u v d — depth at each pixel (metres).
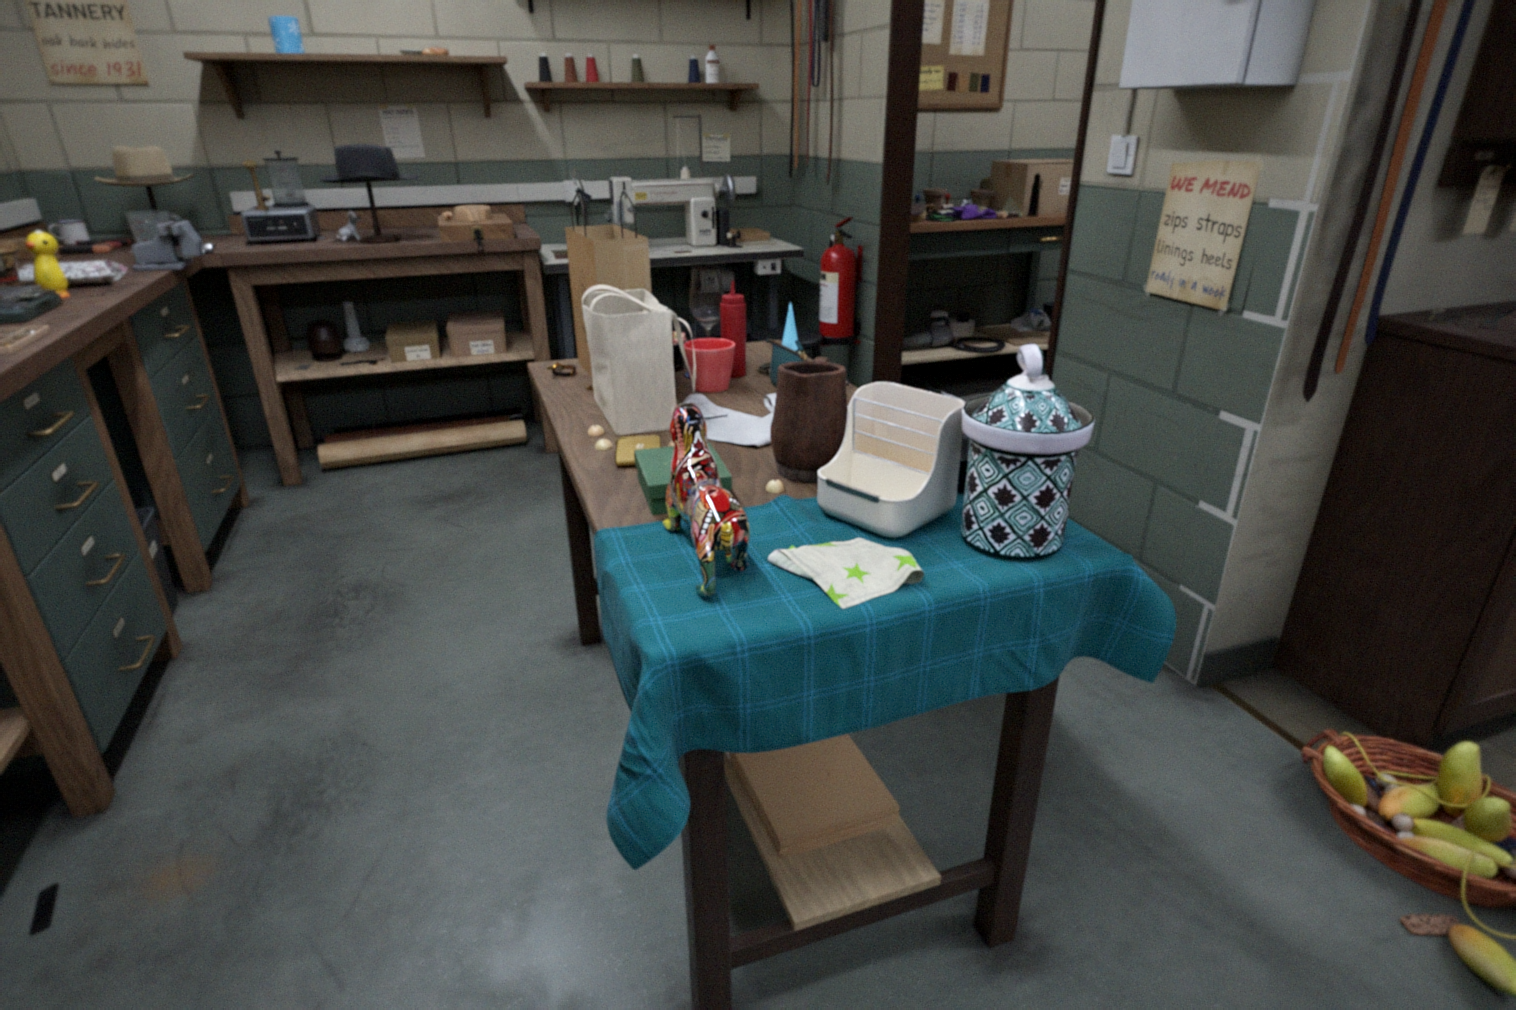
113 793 1.785
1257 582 2.030
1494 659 1.770
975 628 1.063
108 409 2.346
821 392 1.288
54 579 1.674
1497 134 1.602
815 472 1.339
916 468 1.279
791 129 3.821
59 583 1.690
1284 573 2.052
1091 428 1.048
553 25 3.451
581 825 1.706
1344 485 1.927
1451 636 1.757
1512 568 1.638
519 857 1.633
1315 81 1.603
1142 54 1.787
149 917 1.515
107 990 1.389
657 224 3.901
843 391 1.316
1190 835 1.673
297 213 3.051
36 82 2.988
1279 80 1.620
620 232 1.887
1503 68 1.578
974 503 1.113
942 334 4.177
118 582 1.954
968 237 3.838
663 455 1.330
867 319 3.503
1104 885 1.566
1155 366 2.079
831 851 1.390
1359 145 1.608
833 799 1.441
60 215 3.156
